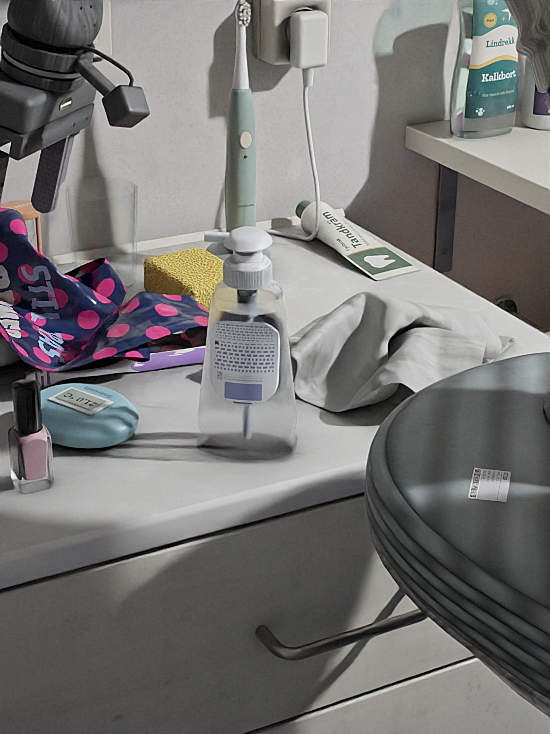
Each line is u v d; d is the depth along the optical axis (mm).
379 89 1493
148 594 978
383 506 805
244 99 1293
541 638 695
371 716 1135
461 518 770
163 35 1353
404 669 1132
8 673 948
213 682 1039
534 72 824
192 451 1039
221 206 1457
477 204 1615
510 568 728
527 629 701
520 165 1393
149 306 1160
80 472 1009
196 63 1381
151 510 963
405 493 800
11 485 992
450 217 1598
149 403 1110
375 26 1461
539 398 900
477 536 754
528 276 1695
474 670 1172
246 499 985
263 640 1029
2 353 1139
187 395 1124
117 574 959
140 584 972
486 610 722
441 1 1487
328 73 1456
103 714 1001
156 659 1005
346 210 1533
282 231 1478
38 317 1231
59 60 1024
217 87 1402
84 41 1031
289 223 1495
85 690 985
